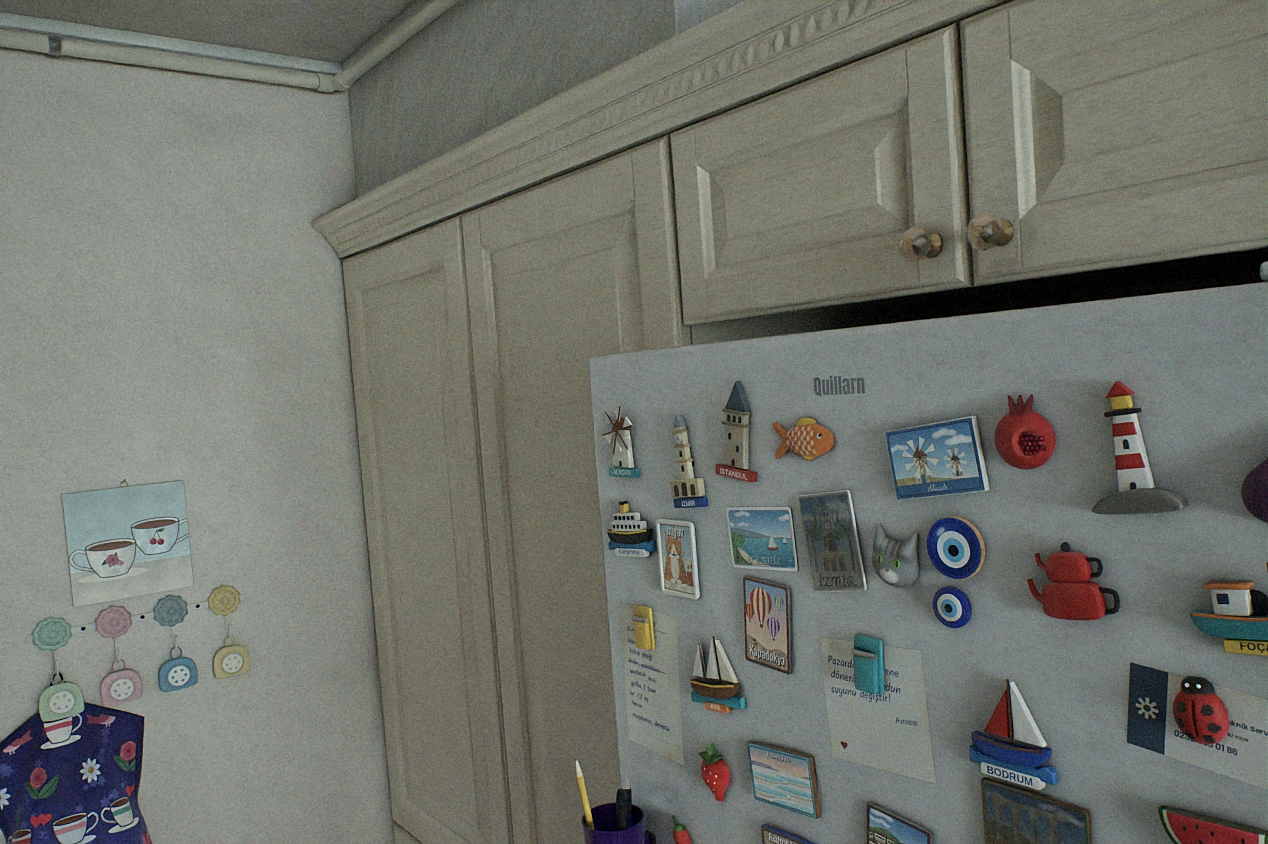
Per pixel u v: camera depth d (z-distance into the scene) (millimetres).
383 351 1856
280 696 1906
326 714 1965
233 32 1772
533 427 1442
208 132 1827
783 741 822
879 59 893
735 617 856
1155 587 563
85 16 1653
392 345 1820
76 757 1641
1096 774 602
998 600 646
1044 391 606
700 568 888
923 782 709
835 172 947
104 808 1654
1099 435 581
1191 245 696
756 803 856
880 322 1403
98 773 1665
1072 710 611
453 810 1793
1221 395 526
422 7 1609
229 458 1848
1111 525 580
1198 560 543
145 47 1752
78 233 1690
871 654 724
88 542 1690
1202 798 553
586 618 1375
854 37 903
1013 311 622
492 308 1516
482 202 1496
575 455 1359
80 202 1692
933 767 700
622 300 1245
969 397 649
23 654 1635
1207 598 541
